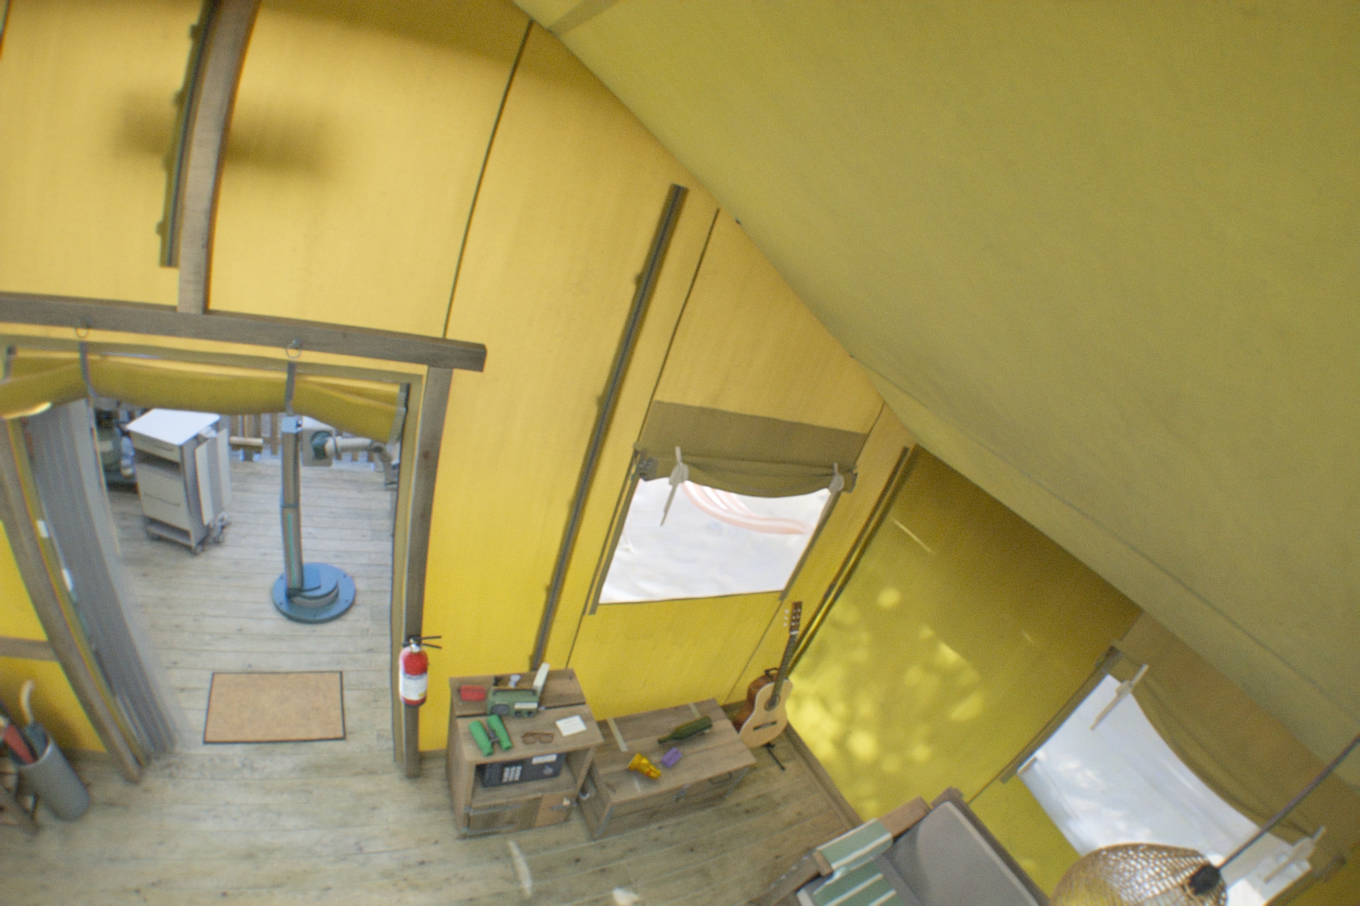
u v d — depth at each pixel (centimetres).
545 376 166.7
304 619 269.9
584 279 156.4
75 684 116.2
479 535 185.4
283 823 171.2
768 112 82.8
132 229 87.6
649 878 219.0
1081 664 191.6
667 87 100.3
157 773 155.2
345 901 155.8
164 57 72.4
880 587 288.7
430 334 143.0
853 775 285.7
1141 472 85.6
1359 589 45.7
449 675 212.9
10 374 76.1
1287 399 40.3
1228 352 44.4
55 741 125.5
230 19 70.7
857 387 233.4
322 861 165.8
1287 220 27.1
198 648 220.3
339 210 114.3
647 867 224.2
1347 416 33.4
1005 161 51.6
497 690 190.7
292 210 108.7
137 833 128.5
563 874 207.3
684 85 94.2
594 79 125.8
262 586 278.5
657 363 182.9
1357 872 77.5
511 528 190.3
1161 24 23.9
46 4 46.3
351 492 395.9
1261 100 21.9
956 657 244.0
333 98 99.4
